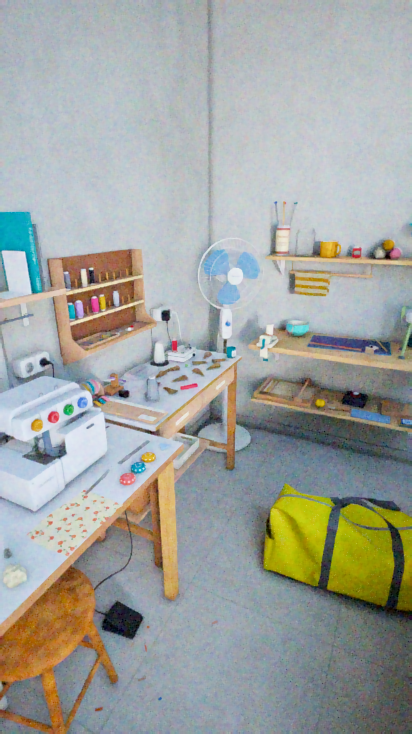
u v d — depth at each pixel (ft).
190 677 4.481
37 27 4.277
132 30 5.578
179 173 7.222
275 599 5.382
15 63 4.118
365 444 8.629
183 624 5.063
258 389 8.438
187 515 6.905
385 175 6.894
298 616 5.151
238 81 7.444
